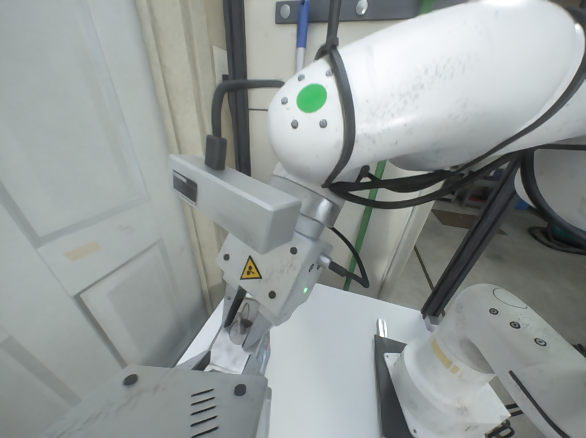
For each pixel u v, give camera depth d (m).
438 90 0.096
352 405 0.382
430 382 0.330
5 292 0.350
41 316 0.401
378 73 0.103
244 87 0.109
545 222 2.733
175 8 0.445
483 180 2.796
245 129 0.461
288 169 0.146
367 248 0.783
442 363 0.307
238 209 0.091
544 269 1.842
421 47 0.098
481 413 0.307
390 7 0.466
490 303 0.252
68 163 0.399
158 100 0.548
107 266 0.505
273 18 0.543
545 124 0.132
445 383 0.309
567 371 0.181
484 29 0.092
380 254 0.778
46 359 0.422
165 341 0.761
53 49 0.352
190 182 0.112
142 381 0.102
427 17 0.103
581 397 0.153
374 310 0.569
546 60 0.090
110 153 0.466
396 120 0.102
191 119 0.558
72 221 0.427
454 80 0.094
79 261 0.446
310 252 0.149
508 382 0.210
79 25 0.382
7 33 0.304
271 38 0.565
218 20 0.564
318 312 0.553
